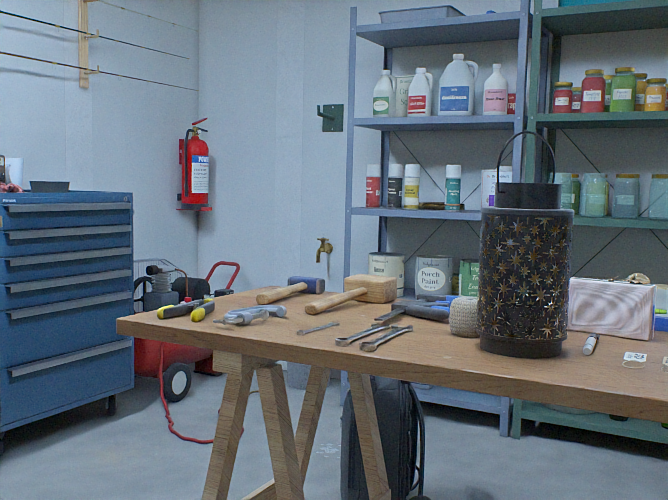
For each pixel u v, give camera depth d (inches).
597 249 124.60
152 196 151.14
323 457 107.71
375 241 144.27
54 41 126.86
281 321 60.34
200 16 160.16
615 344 54.66
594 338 53.72
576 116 109.51
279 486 57.82
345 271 129.99
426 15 122.14
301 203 151.65
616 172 122.24
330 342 52.93
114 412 123.16
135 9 143.36
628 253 122.32
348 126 127.51
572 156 125.37
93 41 134.53
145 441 112.56
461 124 121.03
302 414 74.05
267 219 155.95
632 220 106.93
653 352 52.32
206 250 164.36
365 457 70.98
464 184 134.78
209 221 163.33
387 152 141.35
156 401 132.68
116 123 140.90
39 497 92.38
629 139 120.91
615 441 117.72
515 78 128.89
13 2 119.24
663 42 117.46
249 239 158.56
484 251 53.53
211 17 158.79
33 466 102.09
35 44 123.47
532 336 49.02
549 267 48.68
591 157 123.92
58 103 128.46
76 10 130.58
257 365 56.84
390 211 125.05
